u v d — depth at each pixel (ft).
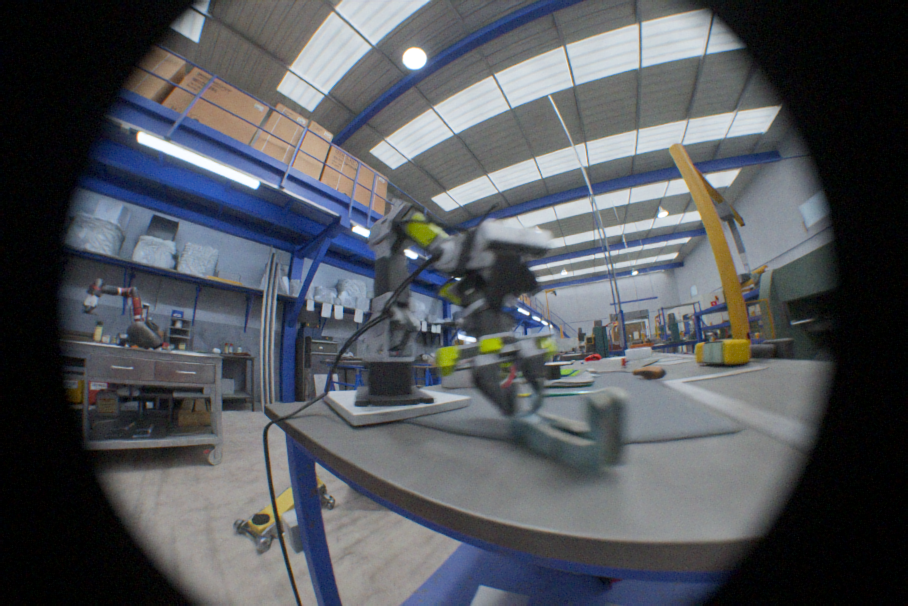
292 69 9.536
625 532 0.215
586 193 22.470
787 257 11.502
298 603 0.550
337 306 15.801
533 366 0.847
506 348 0.930
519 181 23.610
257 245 12.725
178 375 3.540
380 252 1.495
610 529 0.233
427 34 9.116
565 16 7.260
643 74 9.403
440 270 1.218
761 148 10.257
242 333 11.416
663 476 0.317
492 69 11.544
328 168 11.174
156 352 3.155
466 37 9.010
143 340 3.151
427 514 0.393
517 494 0.398
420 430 0.900
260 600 1.138
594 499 0.324
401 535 2.931
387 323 1.304
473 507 0.366
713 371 1.110
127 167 4.124
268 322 11.149
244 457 4.647
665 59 7.715
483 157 20.384
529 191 25.324
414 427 0.942
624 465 0.415
